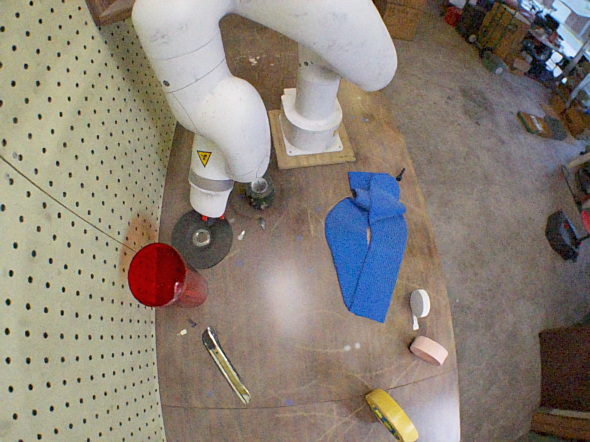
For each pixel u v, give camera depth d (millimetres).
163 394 367
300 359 414
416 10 2048
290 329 433
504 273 1445
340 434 362
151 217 449
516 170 1822
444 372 411
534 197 1731
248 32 777
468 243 1513
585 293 1403
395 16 2150
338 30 173
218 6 175
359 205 525
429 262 495
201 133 278
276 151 559
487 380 1168
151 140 449
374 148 594
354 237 496
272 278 466
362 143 597
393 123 634
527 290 1403
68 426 140
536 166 1889
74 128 222
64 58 176
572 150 2152
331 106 474
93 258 267
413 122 1883
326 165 565
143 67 381
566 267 1492
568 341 974
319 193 537
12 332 116
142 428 274
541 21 2556
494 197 1677
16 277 135
